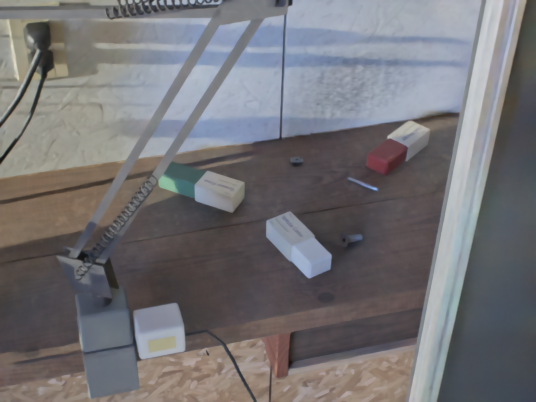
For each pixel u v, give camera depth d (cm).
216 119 140.3
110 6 81.7
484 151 70.3
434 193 135.6
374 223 129.9
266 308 116.5
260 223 129.5
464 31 142.5
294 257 121.8
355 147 144.3
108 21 125.2
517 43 67.1
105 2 123.3
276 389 186.4
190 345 114.4
